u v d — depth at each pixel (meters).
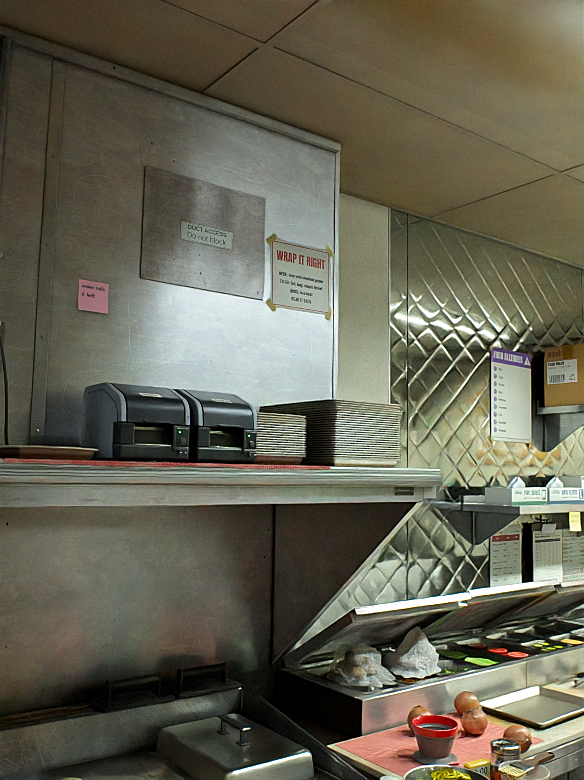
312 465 1.845
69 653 1.987
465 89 1.959
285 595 2.342
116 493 1.425
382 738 2.027
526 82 1.914
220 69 1.886
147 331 1.876
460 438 3.001
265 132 2.148
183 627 2.200
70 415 1.740
